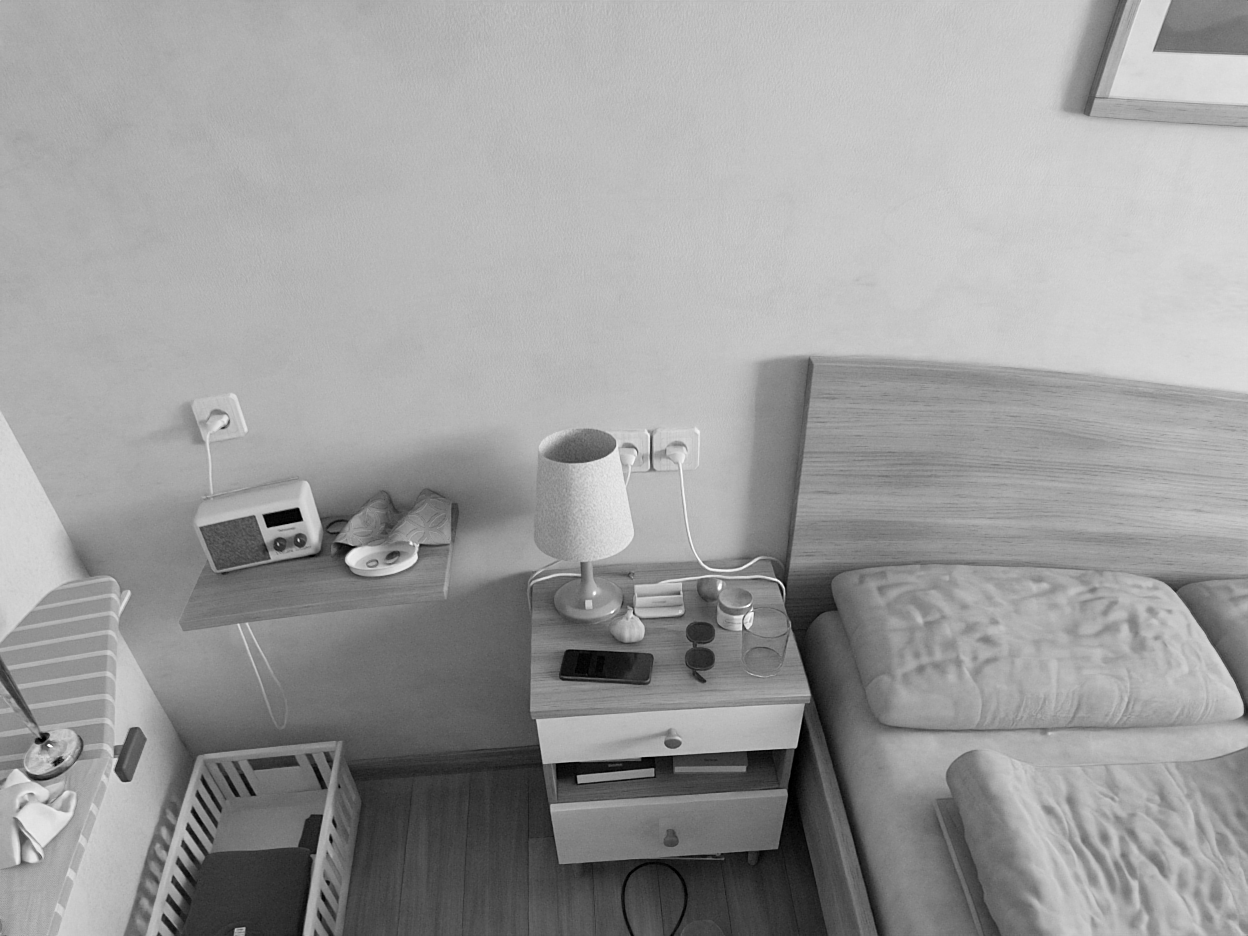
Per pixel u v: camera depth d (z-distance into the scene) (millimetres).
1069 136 981
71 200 948
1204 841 1167
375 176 985
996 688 1330
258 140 926
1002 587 1471
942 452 1387
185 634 1618
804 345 1258
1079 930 1049
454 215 1044
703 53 895
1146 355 1260
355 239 1053
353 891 1833
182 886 1687
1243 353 1247
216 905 1645
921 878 1257
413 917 1795
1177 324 1209
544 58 888
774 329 1233
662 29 871
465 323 1186
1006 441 1368
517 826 1934
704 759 1617
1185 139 983
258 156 941
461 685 1827
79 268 1017
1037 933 1036
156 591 1520
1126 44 891
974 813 1164
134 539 1416
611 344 1240
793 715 1422
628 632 1423
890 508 1484
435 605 1643
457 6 836
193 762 1924
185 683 1726
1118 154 999
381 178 988
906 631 1397
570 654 1428
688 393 1322
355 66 874
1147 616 1424
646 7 852
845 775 1515
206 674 1714
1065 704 1348
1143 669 1350
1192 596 1552
